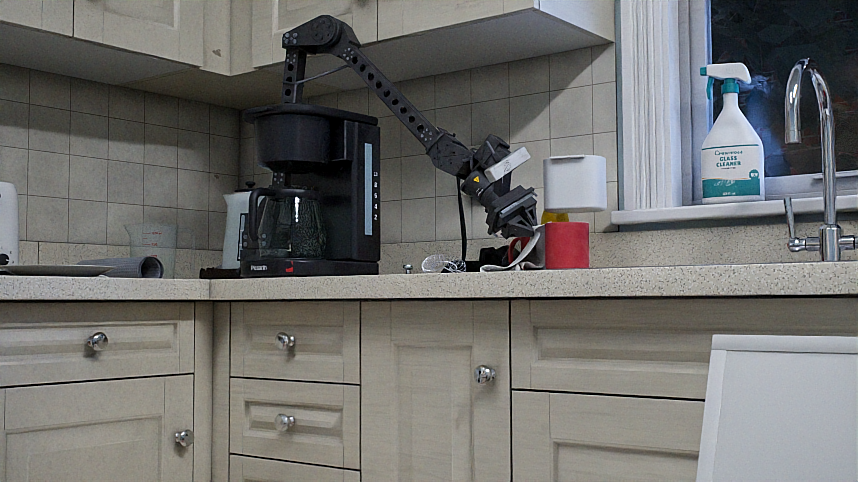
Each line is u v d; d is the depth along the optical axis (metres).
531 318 1.576
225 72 2.445
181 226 2.695
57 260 2.387
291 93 2.144
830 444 0.842
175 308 1.964
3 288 1.627
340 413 1.825
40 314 1.737
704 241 1.995
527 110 2.281
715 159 1.976
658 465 1.440
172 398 1.949
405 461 1.724
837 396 0.853
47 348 1.748
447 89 2.425
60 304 1.768
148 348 1.919
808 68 1.657
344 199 2.009
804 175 1.961
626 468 1.468
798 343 0.889
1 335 1.685
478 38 2.117
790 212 1.792
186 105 2.727
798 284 1.271
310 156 1.937
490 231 1.913
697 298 1.446
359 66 2.074
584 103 2.191
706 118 2.091
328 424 1.833
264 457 1.951
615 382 1.482
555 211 2.008
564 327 1.545
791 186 1.976
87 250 2.452
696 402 1.404
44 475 1.730
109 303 1.847
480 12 1.975
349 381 1.805
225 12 2.453
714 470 0.898
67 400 1.770
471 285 1.583
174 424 1.950
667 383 1.432
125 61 2.303
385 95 2.078
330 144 1.995
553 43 2.161
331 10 2.235
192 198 2.729
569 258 1.807
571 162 1.969
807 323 1.316
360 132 2.014
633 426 1.461
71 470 1.772
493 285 1.557
